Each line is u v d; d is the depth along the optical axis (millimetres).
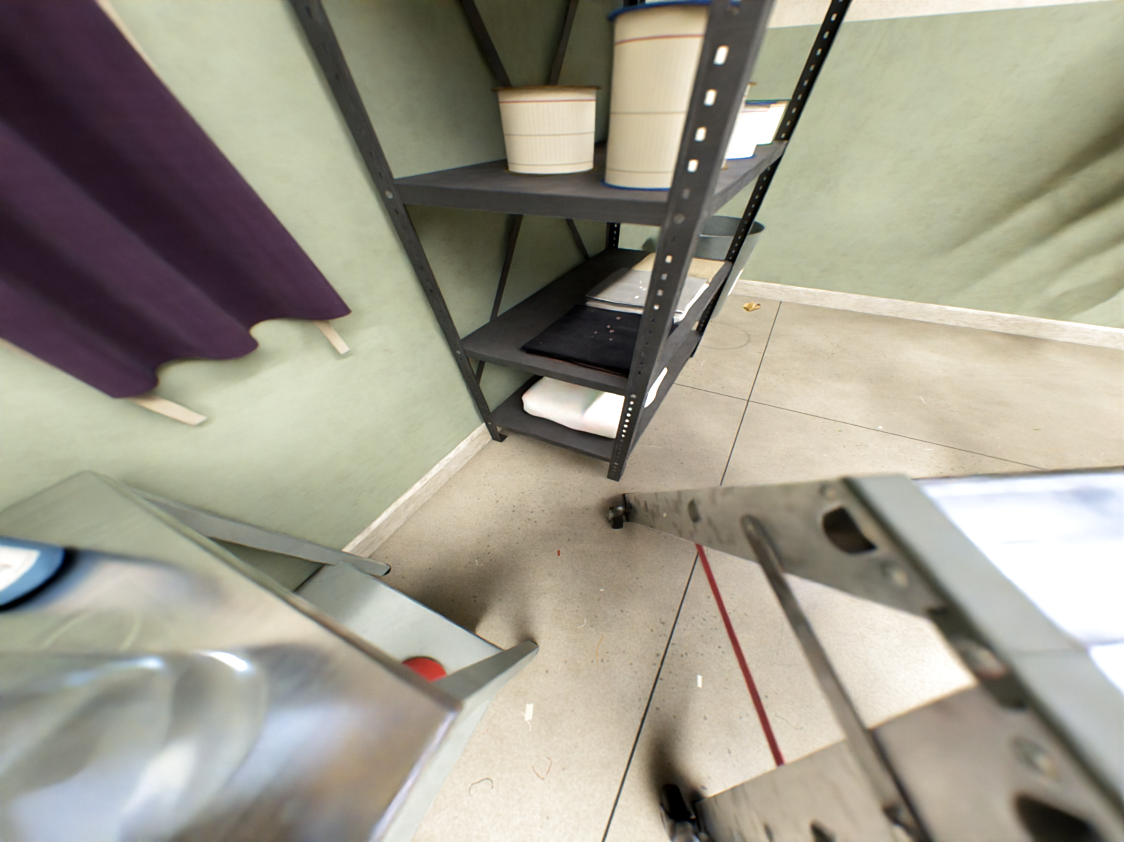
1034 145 1144
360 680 203
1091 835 123
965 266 1469
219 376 435
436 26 469
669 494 517
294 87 376
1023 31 989
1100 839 122
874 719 614
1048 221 1270
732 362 1455
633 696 643
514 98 428
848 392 1294
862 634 711
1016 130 1133
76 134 272
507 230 775
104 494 305
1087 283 1363
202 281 378
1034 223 1288
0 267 261
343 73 369
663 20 287
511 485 1004
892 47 1098
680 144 303
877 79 1161
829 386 1323
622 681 660
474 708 275
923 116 1186
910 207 1387
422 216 578
